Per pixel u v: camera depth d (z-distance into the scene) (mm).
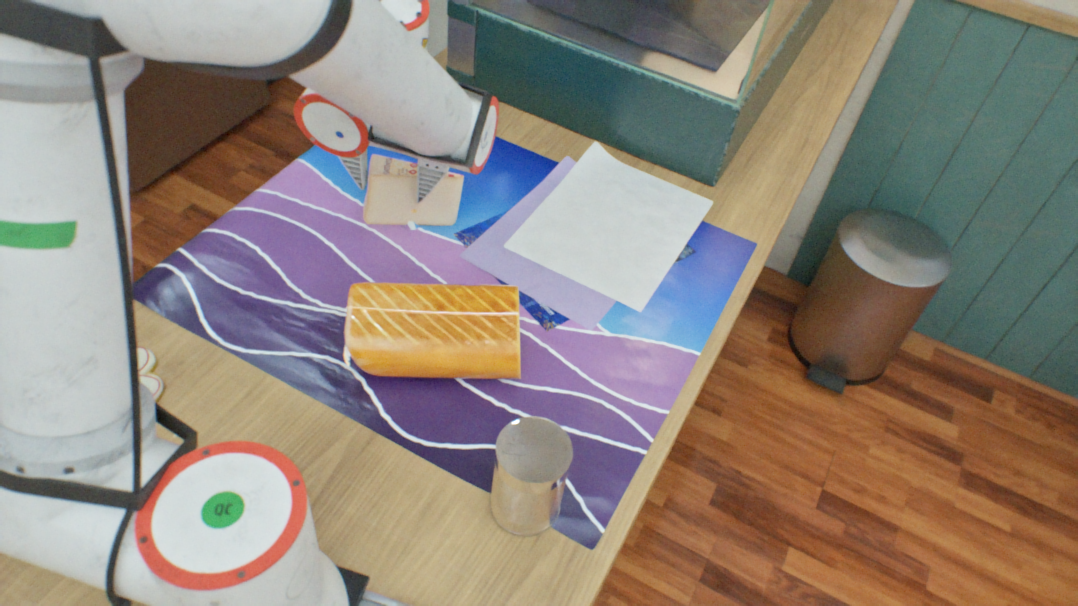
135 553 585
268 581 580
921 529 1972
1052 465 2143
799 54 1607
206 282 1046
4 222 494
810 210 2345
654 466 934
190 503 593
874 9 1771
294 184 1185
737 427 2117
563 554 850
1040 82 1847
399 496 875
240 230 1110
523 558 843
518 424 822
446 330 959
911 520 1986
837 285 2079
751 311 2405
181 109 2427
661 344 1059
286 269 1078
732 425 2119
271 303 1036
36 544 598
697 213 1245
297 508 599
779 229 1242
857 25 1714
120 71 482
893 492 2034
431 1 2522
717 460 2042
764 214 1262
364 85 546
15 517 591
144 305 1013
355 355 939
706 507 1949
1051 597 1890
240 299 1035
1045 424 2234
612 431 959
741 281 1156
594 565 846
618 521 882
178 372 952
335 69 502
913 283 1966
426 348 945
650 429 967
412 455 910
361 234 1137
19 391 553
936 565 1912
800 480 2028
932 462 2108
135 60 494
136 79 2238
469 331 963
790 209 1279
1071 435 2218
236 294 1040
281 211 1147
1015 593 1886
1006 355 2325
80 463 579
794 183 1323
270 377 961
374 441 917
